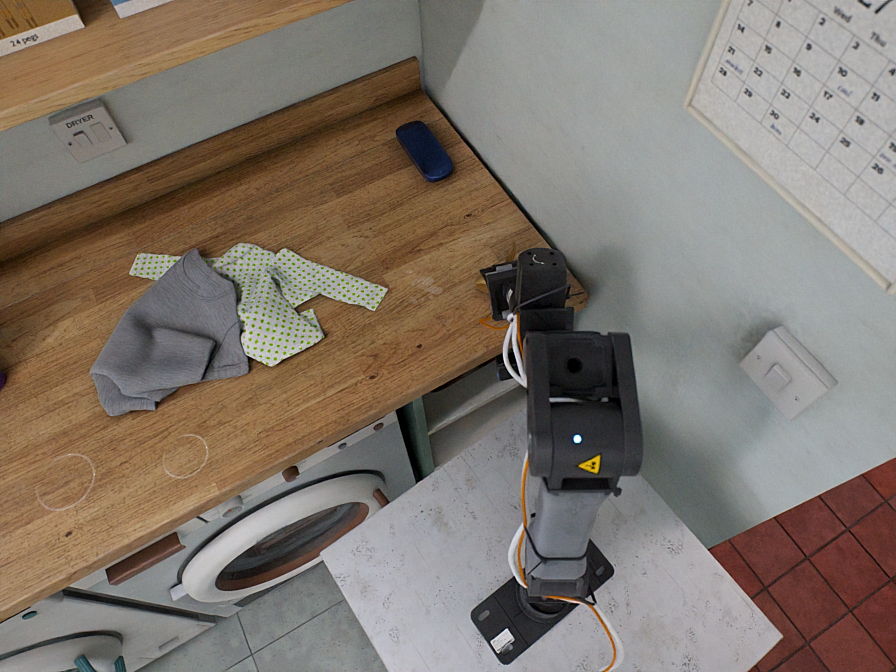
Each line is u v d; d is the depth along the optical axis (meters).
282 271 1.076
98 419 0.966
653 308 0.923
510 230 1.119
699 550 0.821
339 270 1.088
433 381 0.986
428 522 0.849
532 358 0.518
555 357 0.550
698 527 1.131
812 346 0.669
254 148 1.208
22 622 0.992
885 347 0.586
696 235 0.757
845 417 0.674
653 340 0.966
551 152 0.980
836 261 0.590
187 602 1.261
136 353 0.973
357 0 1.099
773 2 0.499
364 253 1.104
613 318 1.052
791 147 0.548
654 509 0.848
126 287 1.084
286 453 0.930
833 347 0.643
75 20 0.709
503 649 0.772
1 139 0.972
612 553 0.823
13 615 0.954
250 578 1.371
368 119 1.266
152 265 1.103
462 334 1.019
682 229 0.776
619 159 0.827
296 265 1.089
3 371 1.012
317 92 1.206
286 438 0.942
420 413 1.125
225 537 1.119
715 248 0.737
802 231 0.610
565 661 0.763
